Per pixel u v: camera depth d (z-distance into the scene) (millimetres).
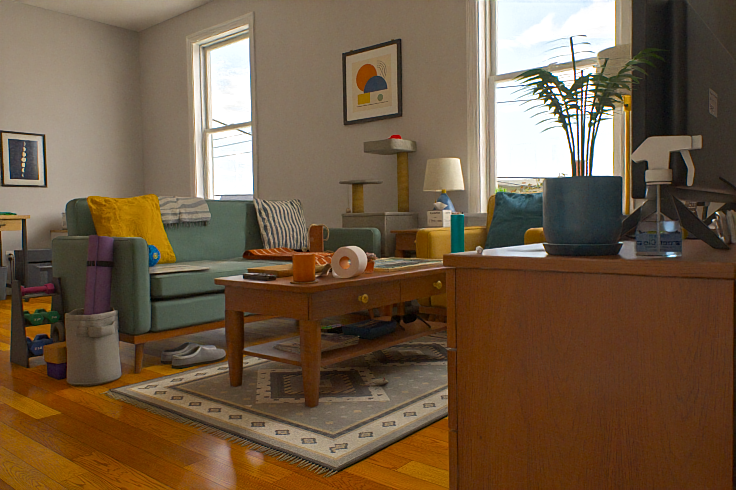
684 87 1020
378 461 1596
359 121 4476
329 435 1773
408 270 2482
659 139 807
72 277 2844
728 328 743
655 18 999
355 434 1778
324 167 4765
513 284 929
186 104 5959
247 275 2249
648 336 804
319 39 4738
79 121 6000
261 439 1751
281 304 2103
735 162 1451
